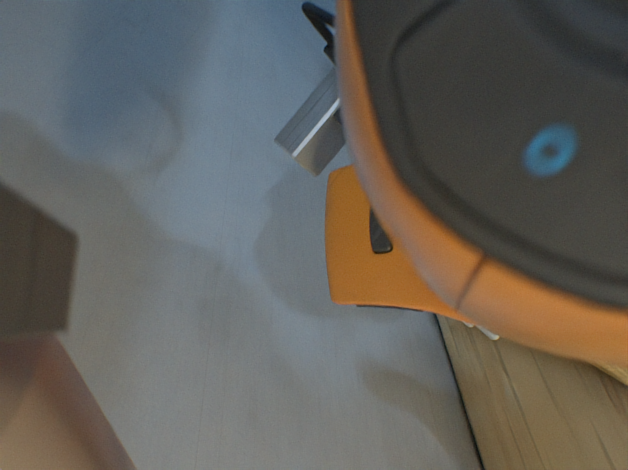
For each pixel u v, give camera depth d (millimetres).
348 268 190
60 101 288
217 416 241
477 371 418
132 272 254
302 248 398
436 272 58
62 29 330
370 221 184
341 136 246
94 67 332
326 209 203
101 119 306
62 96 292
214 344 267
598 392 338
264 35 653
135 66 371
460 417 431
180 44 450
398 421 356
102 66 340
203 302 279
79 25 348
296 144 239
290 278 360
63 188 252
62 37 325
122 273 249
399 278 175
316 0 1075
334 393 319
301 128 241
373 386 358
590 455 324
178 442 217
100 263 242
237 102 469
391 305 178
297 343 321
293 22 810
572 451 333
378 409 346
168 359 239
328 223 201
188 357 249
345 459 291
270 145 467
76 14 353
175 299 265
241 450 240
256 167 421
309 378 310
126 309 238
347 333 374
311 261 397
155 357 234
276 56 639
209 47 495
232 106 455
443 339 504
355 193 193
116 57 359
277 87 574
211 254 309
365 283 185
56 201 244
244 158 414
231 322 287
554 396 359
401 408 369
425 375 428
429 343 473
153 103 360
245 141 434
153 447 207
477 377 416
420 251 57
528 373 383
